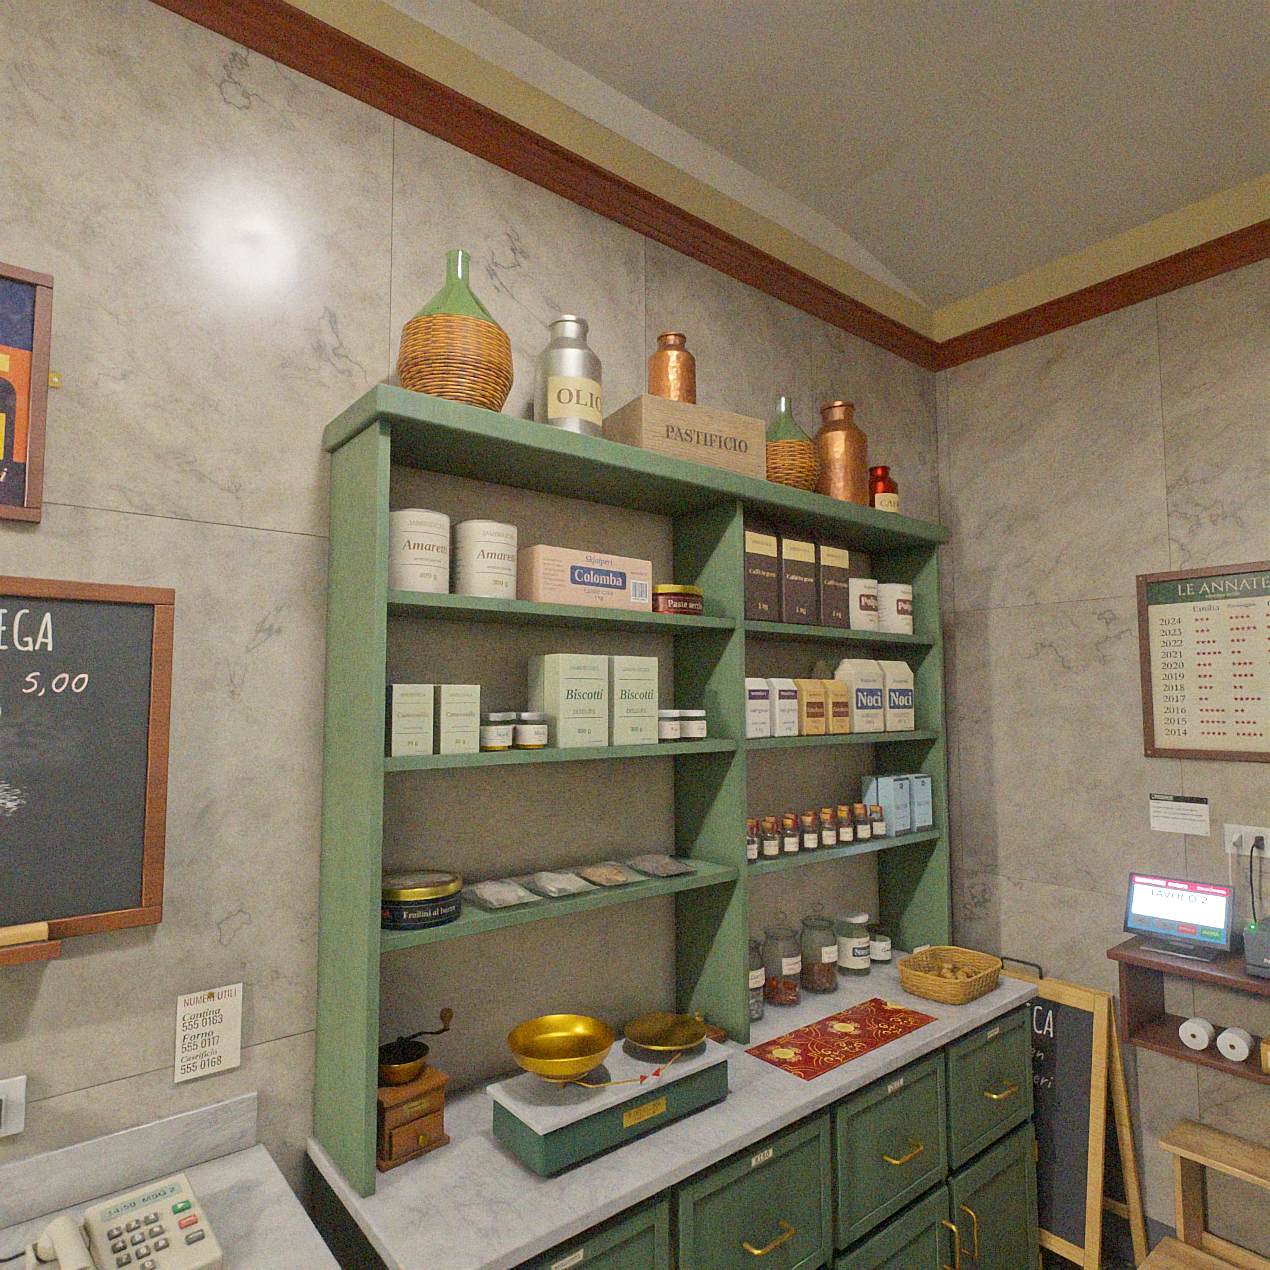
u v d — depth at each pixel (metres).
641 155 2.135
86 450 1.310
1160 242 2.454
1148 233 2.481
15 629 1.224
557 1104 1.374
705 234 2.221
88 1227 1.103
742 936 1.852
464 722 1.455
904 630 2.386
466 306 1.773
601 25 1.891
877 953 2.387
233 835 1.414
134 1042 1.303
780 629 2.013
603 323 2.019
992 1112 2.050
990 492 2.841
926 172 2.411
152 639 1.338
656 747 1.731
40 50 1.303
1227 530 2.288
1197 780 2.317
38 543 1.262
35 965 1.229
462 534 1.522
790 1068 1.715
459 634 1.698
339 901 1.411
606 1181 1.318
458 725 1.448
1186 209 2.403
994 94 2.110
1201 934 2.126
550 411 1.692
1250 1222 2.177
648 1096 1.452
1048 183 2.401
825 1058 1.762
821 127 2.230
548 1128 1.309
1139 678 2.446
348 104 1.628
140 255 1.376
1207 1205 2.254
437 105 1.726
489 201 1.827
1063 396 2.659
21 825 1.215
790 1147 1.558
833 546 2.195
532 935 1.767
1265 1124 2.162
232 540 1.441
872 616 2.282
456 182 1.775
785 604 2.052
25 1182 1.192
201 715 1.393
